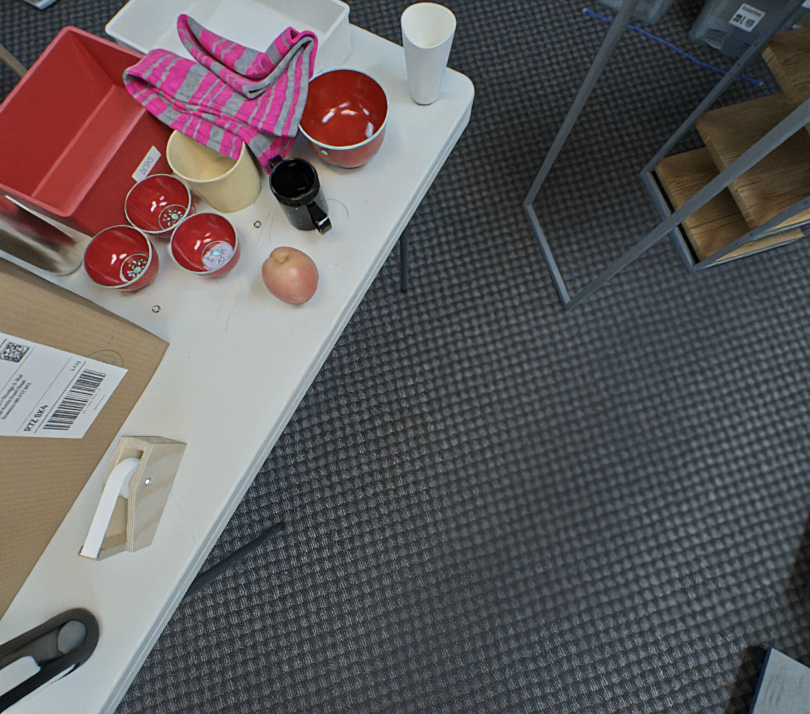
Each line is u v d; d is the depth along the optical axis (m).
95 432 0.433
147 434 0.468
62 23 1.534
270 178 0.463
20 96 0.476
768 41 0.920
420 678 1.060
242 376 0.483
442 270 1.314
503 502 1.157
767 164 1.109
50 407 0.366
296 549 1.128
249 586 1.107
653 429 1.203
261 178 0.543
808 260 1.325
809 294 1.299
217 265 0.503
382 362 1.246
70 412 0.389
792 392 1.228
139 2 0.539
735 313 1.284
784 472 1.177
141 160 0.491
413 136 0.558
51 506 0.420
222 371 0.484
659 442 1.195
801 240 1.341
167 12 0.576
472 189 1.380
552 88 1.473
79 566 0.437
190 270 0.475
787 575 1.116
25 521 0.397
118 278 0.498
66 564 0.437
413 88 0.541
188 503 0.451
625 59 1.503
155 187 0.505
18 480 0.369
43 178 0.534
